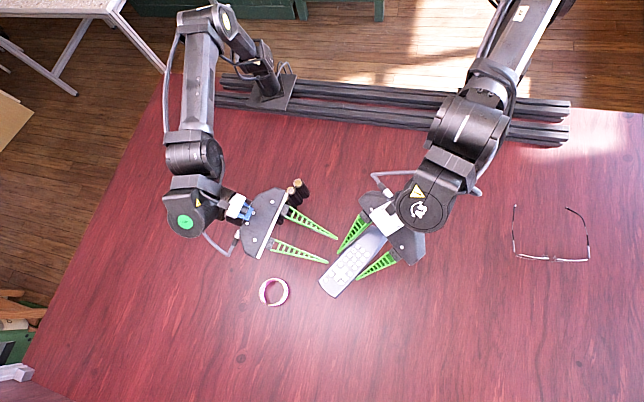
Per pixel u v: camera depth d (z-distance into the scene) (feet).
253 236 1.672
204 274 2.750
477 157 1.142
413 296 2.367
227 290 2.661
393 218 1.249
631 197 2.315
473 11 6.555
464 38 6.366
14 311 4.813
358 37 6.908
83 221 6.619
